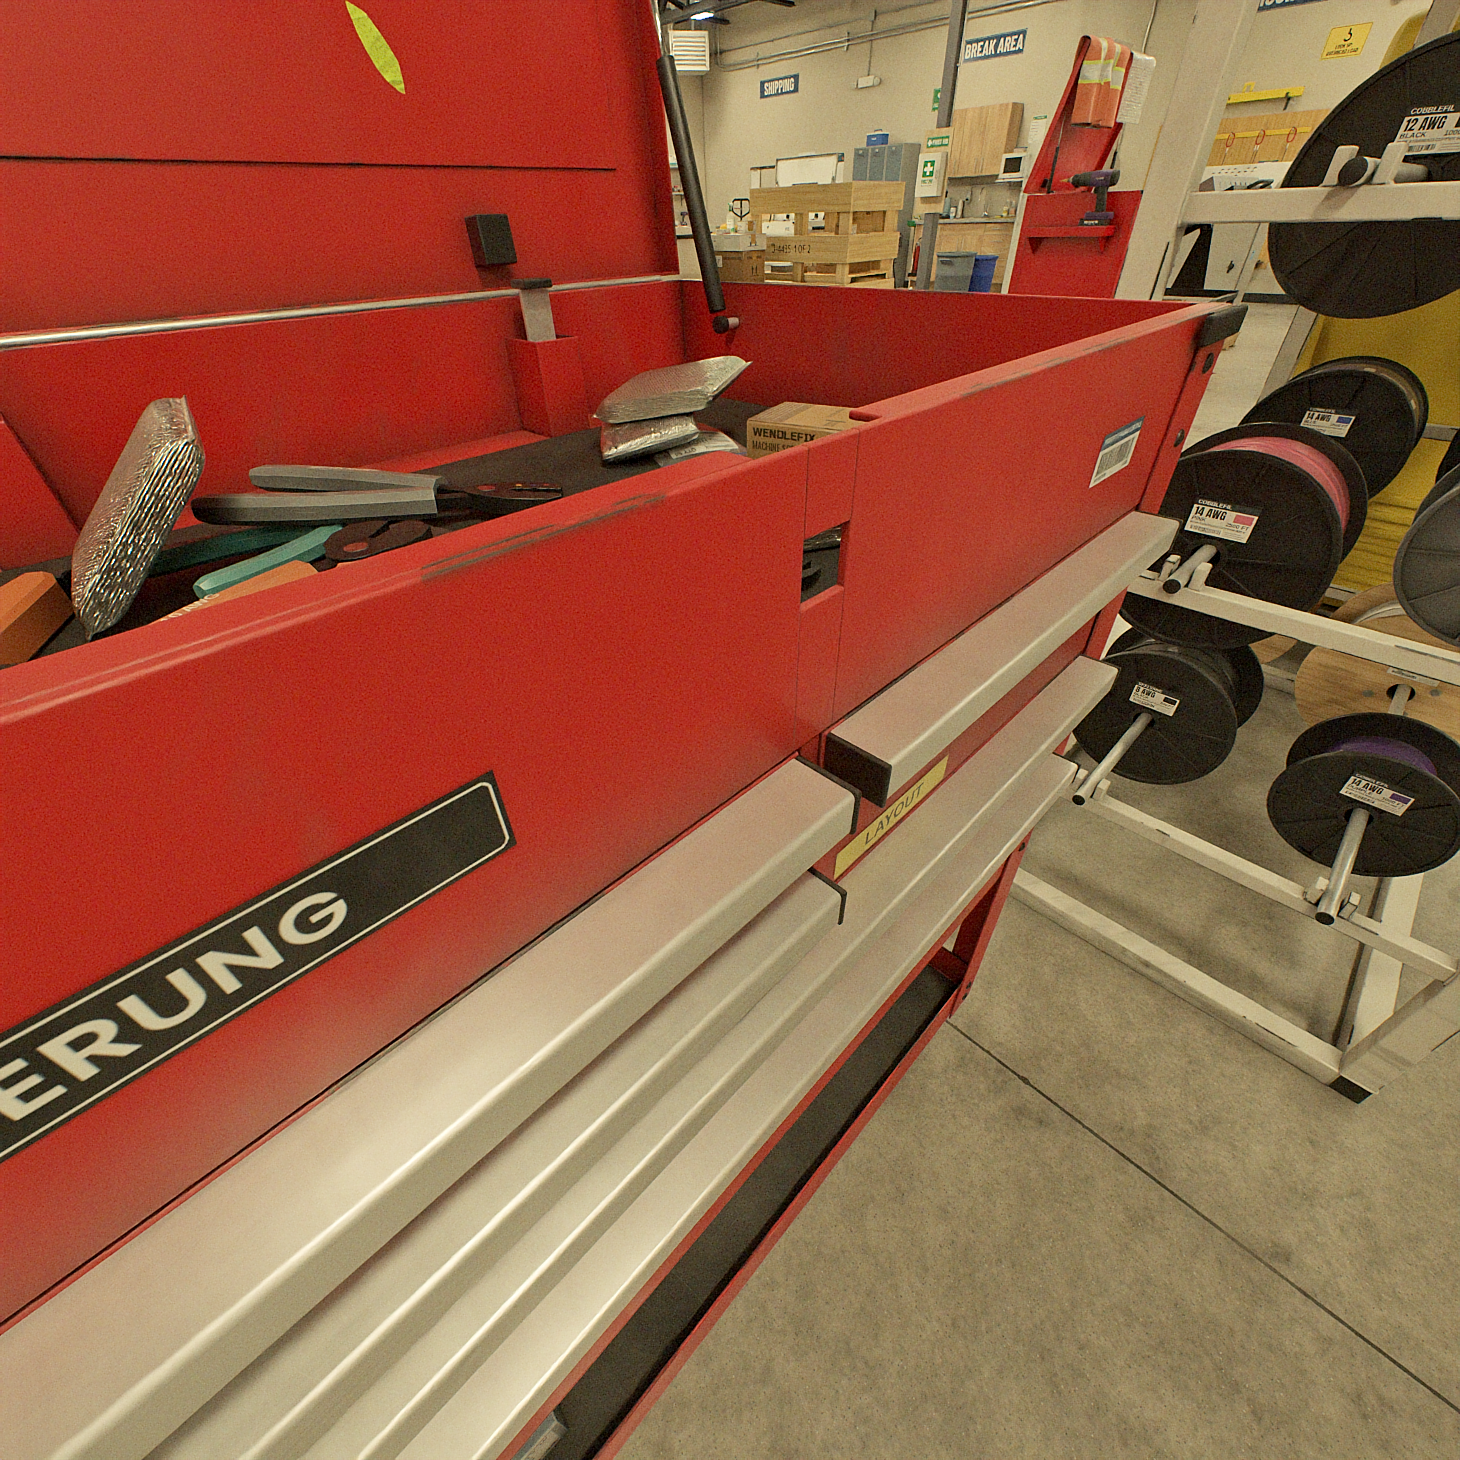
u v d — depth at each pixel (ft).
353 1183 0.478
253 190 1.558
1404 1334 2.428
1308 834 3.384
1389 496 5.224
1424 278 2.599
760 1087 1.204
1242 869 2.962
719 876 0.692
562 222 2.068
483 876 0.543
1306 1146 2.918
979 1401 2.322
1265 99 24.026
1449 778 3.199
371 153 1.678
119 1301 0.429
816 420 1.570
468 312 1.874
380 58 1.619
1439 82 2.375
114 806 0.338
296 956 0.449
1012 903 3.980
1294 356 4.633
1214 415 12.891
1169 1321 2.474
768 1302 2.549
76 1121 0.393
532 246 2.033
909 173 32.934
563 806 0.575
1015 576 1.128
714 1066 0.914
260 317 1.580
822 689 0.816
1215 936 3.763
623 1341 2.073
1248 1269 2.588
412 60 1.666
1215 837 4.348
